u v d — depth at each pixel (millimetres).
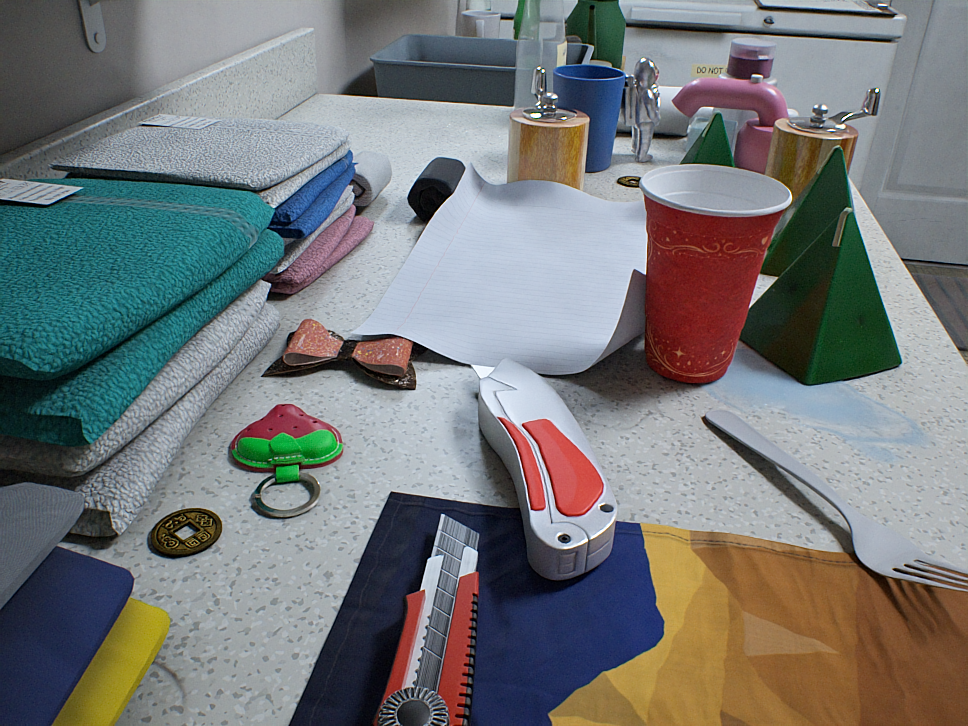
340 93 1232
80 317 332
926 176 2695
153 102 708
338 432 429
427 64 1165
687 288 446
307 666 306
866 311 490
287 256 553
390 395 465
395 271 607
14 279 364
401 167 819
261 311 500
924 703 297
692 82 821
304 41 1013
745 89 800
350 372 485
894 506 393
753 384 482
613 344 482
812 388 480
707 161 678
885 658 313
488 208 716
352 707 290
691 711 290
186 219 418
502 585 341
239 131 601
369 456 416
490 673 302
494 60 1357
